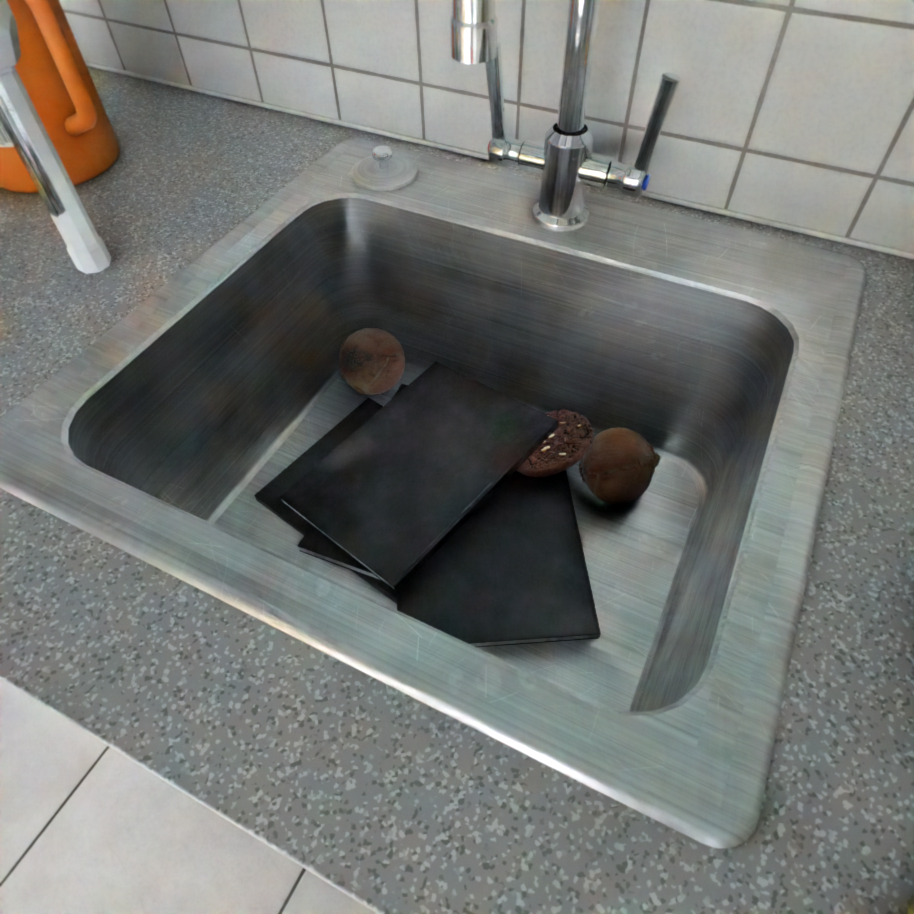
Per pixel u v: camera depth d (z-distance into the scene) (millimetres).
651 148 550
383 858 310
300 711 353
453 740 342
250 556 409
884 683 357
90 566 409
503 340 709
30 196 676
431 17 630
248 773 334
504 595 582
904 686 356
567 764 331
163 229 635
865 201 575
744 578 395
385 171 676
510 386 750
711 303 574
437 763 336
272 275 641
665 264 586
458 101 678
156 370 549
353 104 736
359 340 726
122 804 1155
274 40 724
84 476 449
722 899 299
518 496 647
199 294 570
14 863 1103
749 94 557
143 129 762
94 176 694
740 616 380
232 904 1063
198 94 817
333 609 386
